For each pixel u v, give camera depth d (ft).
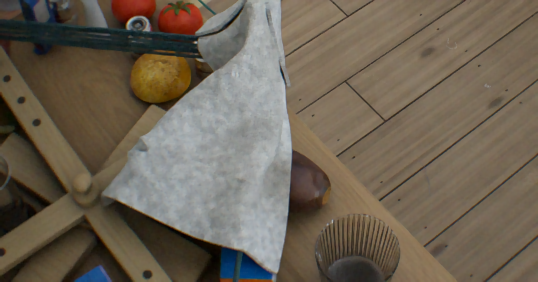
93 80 3.682
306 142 3.558
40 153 3.315
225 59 3.345
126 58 3.754
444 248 6.496
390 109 7.177
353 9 7.747
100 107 3.607
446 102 7.236
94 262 3.211
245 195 3.003
